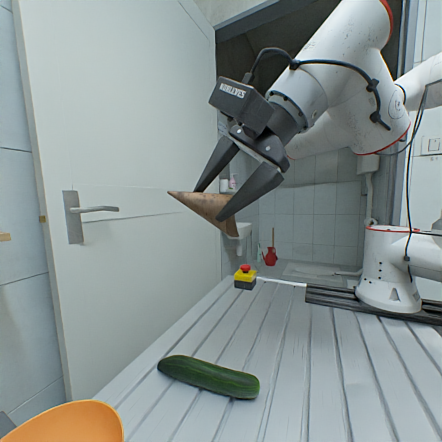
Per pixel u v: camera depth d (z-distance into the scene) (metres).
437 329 0.504
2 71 0.592
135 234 0.820
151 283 0.904
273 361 0.417
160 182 0.929
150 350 0.459
